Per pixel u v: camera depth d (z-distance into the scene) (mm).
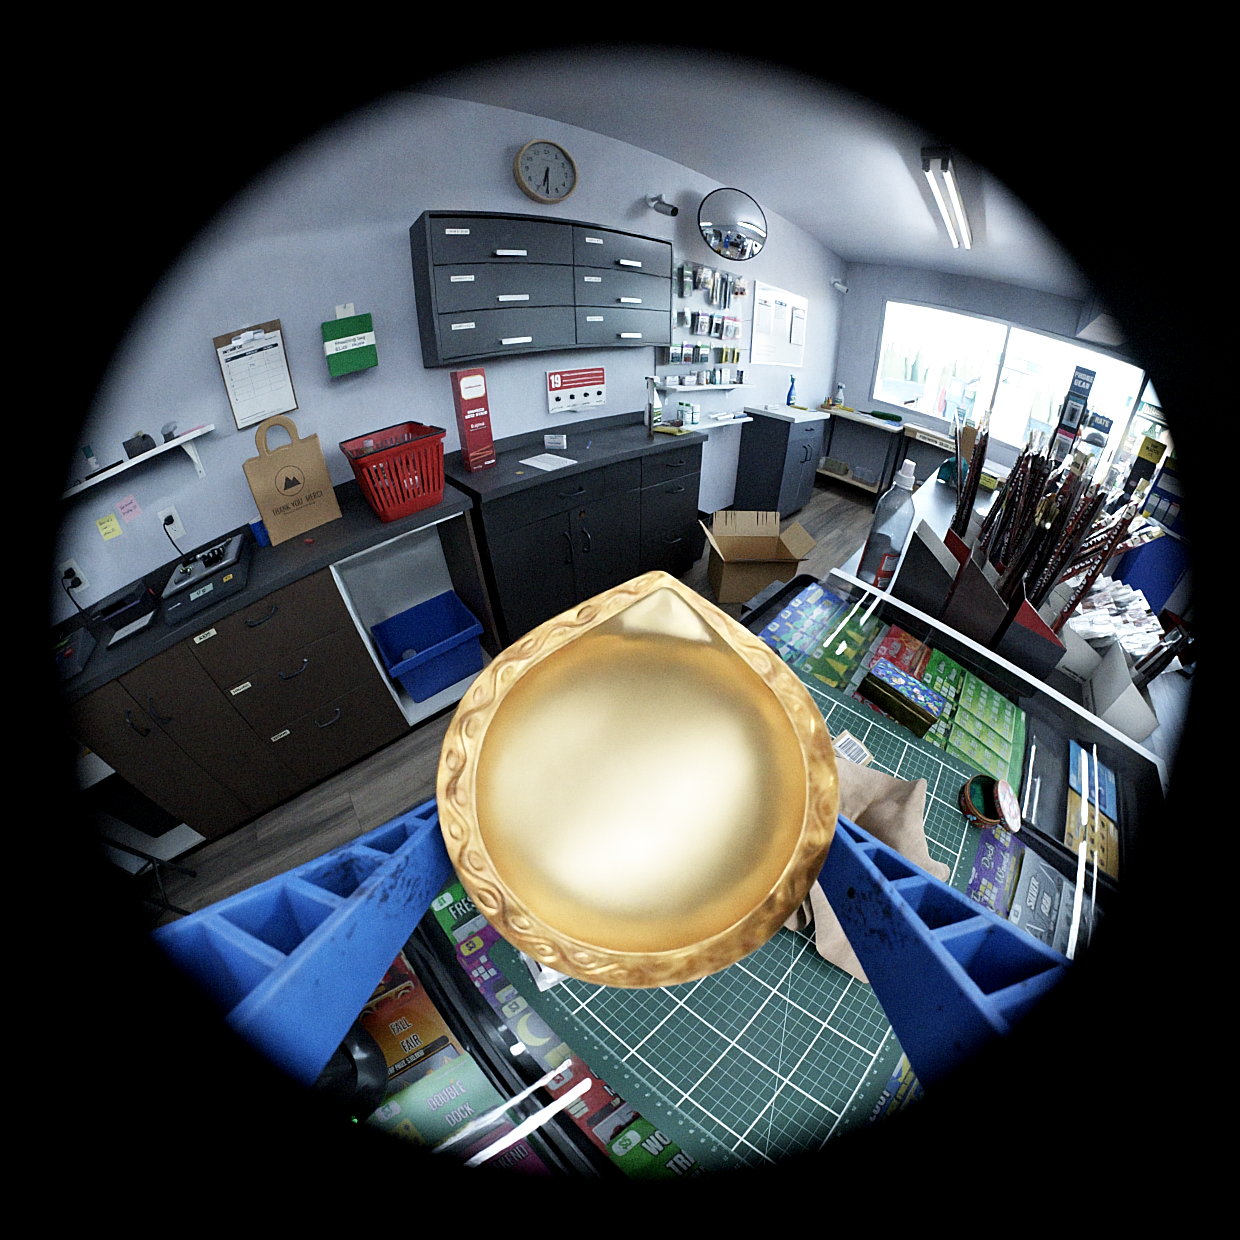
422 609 1684
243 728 939
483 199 993
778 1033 176
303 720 1102
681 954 61
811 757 81
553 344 1370
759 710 93
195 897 784
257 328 761
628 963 60
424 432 1188
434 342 1093
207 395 761
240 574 823
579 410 1742
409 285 1040
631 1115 155
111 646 609
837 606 640
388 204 812
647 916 73
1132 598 470
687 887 78
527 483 1347
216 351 704
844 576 642
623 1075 160
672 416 2255
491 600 1627
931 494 1204
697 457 1939
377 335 1071
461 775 76
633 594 97
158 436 693
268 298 748
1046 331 1712
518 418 1640
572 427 1834
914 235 1604
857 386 3320
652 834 89
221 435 854
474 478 1376
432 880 68
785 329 2537
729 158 1206
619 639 96
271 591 876
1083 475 316
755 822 84
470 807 73
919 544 550
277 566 928
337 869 53
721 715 98
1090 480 1891
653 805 93
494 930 274
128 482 668
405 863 59
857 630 584
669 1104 142
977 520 765
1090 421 969
